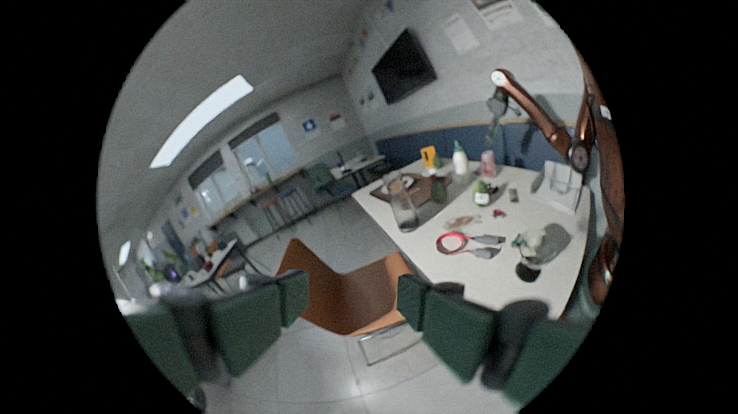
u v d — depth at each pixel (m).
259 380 0.495
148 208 1.601
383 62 1.371
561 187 0.249
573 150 0.133
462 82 0.833
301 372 0.610
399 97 1.554
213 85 1.066
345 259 1.675
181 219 2.500
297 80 2.341
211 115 1.591
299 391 0.455
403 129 2.000
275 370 0.614
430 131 1.475
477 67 0.633
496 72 0.245
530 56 0.235
